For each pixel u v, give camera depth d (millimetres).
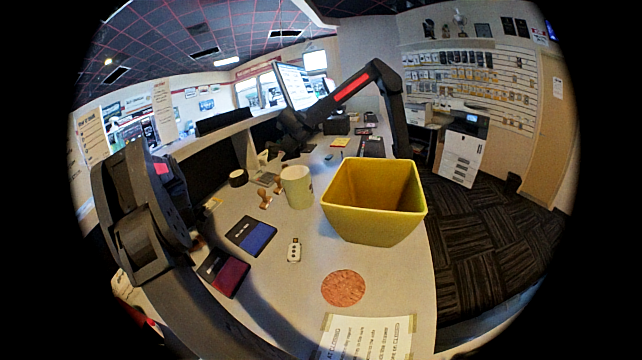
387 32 2156
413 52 2021
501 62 704
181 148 314
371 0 1533
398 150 456
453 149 1469
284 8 2477
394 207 373
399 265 224
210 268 215
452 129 1430
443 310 317
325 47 2647
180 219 91
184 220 224
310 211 436
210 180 567
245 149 693
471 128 1299
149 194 54
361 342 82
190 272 58
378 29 2182
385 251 269
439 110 1923
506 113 830
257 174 655
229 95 7251
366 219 222
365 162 384
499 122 1034
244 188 581
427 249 236
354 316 139
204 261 227
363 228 242
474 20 756
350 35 2396
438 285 535
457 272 544
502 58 660
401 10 1702
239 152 718
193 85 4858
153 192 58
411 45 1825
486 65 878
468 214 1013
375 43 2333
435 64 1751
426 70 1841
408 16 1719
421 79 2114
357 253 280
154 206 55
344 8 1861
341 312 151
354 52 2531
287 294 193
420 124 2075
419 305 121
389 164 358
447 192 1450
